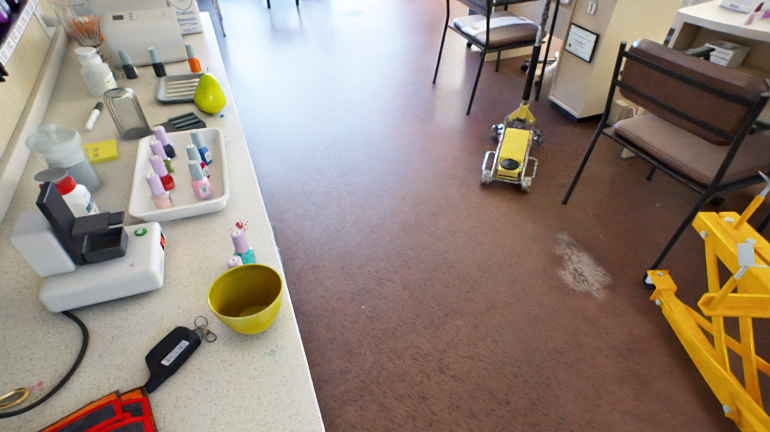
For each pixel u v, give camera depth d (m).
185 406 0.580
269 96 3.275
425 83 3.427
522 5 3.315
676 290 1.884
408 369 1.614
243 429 0.556
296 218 2.250
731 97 1.508
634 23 2.572
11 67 1.119
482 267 1.986
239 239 0.712
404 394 1.545
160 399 0.588
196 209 0.844
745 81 1.471
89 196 0.831
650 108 1.797
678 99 1.676
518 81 3.424
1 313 0.697
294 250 2.077
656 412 1.502
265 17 4.588
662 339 1.708
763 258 1.365
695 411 1.509
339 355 1.660
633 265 1.990
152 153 1.015
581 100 2.837
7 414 0.557
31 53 1.252
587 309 1.812
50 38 1.410
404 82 3.445
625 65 1.838
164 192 0.853
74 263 0.685
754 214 2.237
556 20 3.031
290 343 0.646
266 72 3.590
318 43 4.059
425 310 1.810
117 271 0.688
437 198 2.364
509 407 1.510
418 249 2.074
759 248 1.387
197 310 0.693
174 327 0.670
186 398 0.588
